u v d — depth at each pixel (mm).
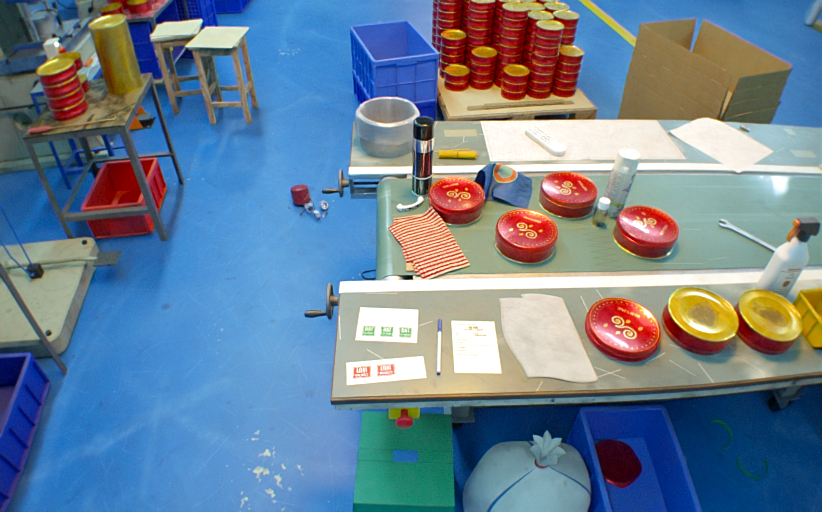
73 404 1928
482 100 3471
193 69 4137
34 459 1748
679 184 1735
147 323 2235
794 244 1234
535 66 3374
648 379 1166
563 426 1907
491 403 1169
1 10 2909
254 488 1726
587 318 1259
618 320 1252
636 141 1922
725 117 2799
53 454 1768
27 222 2728
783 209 1649
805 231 1201
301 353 2131
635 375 1174
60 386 1984
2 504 1610
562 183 1629
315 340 2180
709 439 1859
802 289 1269
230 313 2283
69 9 5518
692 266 1445
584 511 1466
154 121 3519
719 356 1211
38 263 2279
